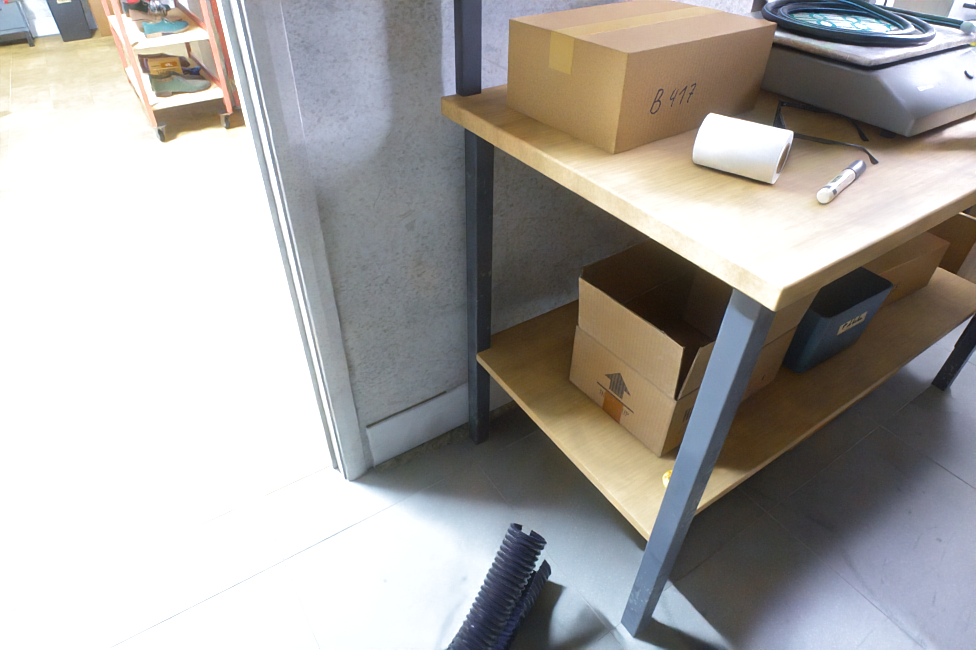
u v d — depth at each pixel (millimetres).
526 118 927
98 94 3814
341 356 1208
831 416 1193
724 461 1093
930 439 1543
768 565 1269
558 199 1331
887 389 1692
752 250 620
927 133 897
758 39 875
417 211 1136
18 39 5053
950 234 1615
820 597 1211
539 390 1238
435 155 1090
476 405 1435
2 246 2307
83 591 1214
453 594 1221
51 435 1547
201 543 1307
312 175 979
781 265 598
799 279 579
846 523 1348
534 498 1405
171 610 1187
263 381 1713
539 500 1401
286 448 1521
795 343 1243
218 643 1138
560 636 1154
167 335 1875
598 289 1045
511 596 1045
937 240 1468
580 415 1183
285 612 1188
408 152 1056
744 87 918
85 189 2705
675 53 782
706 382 743
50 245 2311
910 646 1130
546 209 1327
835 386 1247
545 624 1172
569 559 1283
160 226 2428
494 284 1365
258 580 1241
